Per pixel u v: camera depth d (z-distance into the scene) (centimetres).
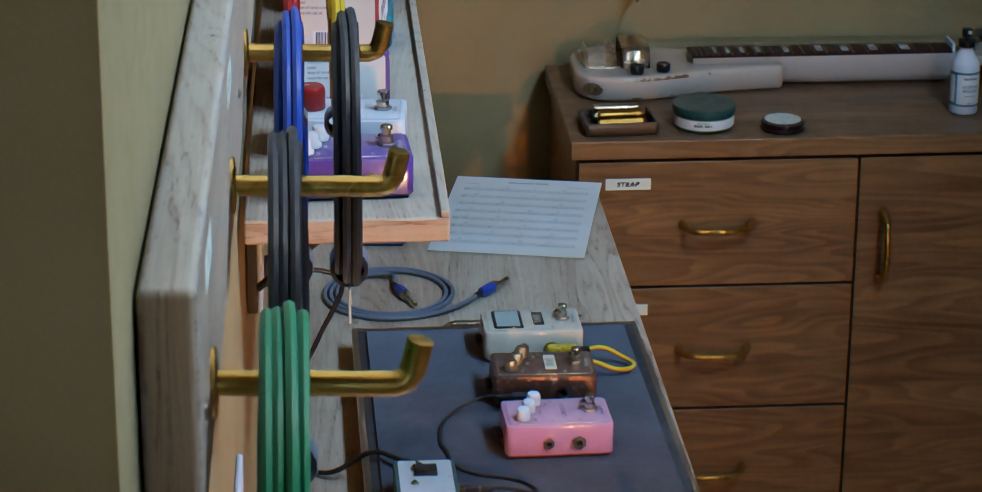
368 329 274.3
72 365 80.3
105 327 80.0
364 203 197.5
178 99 111.7
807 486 365.8
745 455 364.2
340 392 98.0
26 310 79.8
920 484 366.0
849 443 363.9
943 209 353.7
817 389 361.4
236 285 190.4
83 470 81.4
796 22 389.4
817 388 361.3
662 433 244.9
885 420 362.9
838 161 351.5
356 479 243.3
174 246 92.7
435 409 251.8
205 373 93.7
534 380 250.7
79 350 80.2
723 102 355.3
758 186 352.4
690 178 352.0
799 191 352.7
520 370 252.0
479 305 288.8
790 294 357.1
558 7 388.4
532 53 390.4
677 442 243.4
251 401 221.8
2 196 78.7
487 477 235.9
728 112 352.1
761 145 350.1
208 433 95.1
